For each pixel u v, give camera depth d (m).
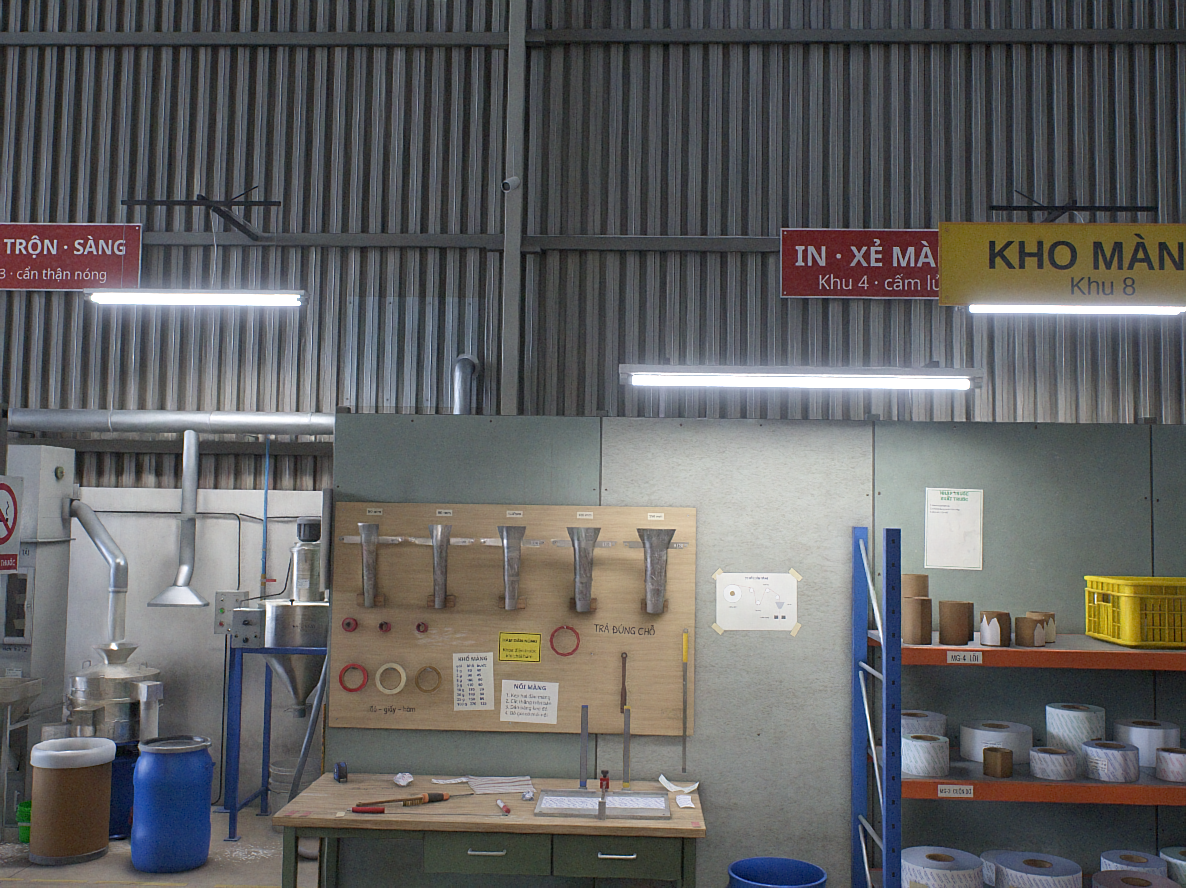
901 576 3.968
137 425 7.042
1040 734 4.209
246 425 7.014
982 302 4.342
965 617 3.772
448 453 4.361
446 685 4.285
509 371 7.150
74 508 6.981
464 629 4.297
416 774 4.286
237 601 6.975
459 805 3.840
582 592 4.211
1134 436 4.267
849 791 4.221
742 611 4.278
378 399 7.338
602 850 3.636
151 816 5.771
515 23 7.296
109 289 6.359
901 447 4.297
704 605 4.286
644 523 4.297
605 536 4.299
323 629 6.528
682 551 4.285
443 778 4.228
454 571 4.312
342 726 4.290
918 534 4.273
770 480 4.308
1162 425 4.266
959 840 4.195
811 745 4.237
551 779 4.242
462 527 4.322
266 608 6.530
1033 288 4.338
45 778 5.904
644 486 4.324
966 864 3.747
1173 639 3.734
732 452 4.320
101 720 6.285
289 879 3.675
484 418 4.364
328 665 4.325
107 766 6.068
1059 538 4.253
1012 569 4.252
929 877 3.700
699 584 4.292
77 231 7.402
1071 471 4.267
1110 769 3.689
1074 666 3.655
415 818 3.667
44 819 5.888
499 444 4.356
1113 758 3.688
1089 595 4.058
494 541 4.266
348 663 4.305
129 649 6.508
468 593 4.305
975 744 3.966
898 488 4.287
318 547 6.775
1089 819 4.182
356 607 4.317
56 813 5.883
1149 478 4.255
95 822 5.980
